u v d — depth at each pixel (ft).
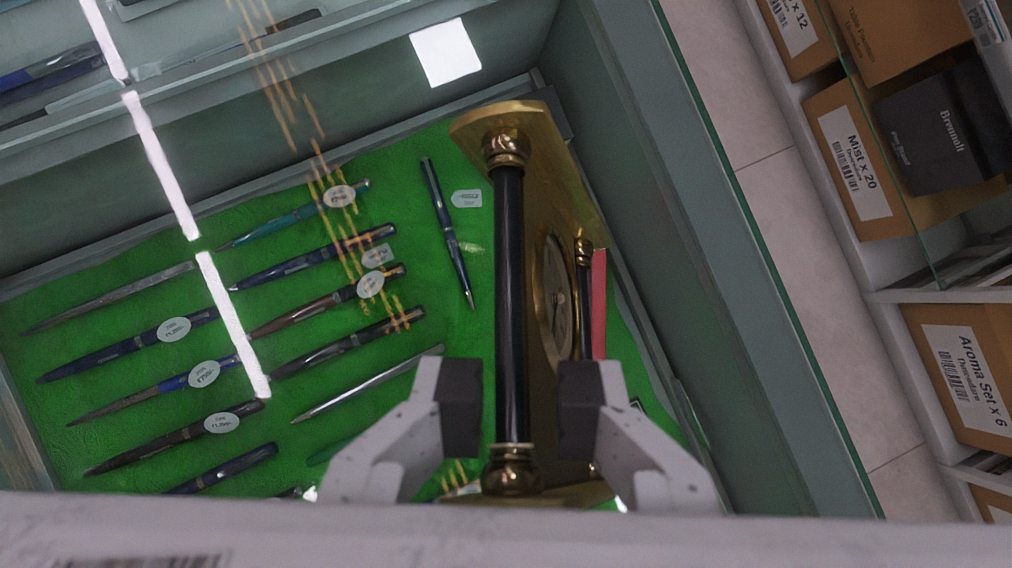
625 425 0.343
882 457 4.183
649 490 0.297
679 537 0.247
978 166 3.051
